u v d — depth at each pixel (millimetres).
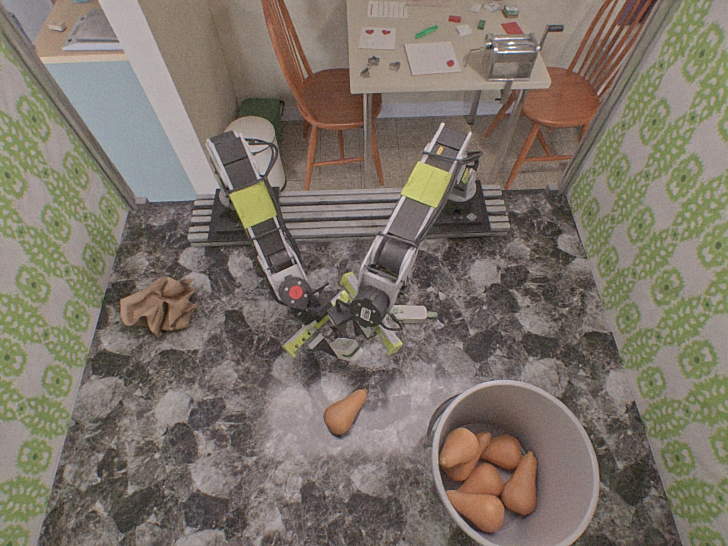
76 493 922
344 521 901
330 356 1076
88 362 1064
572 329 1114
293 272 907
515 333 1108
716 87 758
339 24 2199
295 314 940
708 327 799
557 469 841
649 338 967
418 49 1814
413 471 949
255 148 2069
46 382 926
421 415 1008
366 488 932
